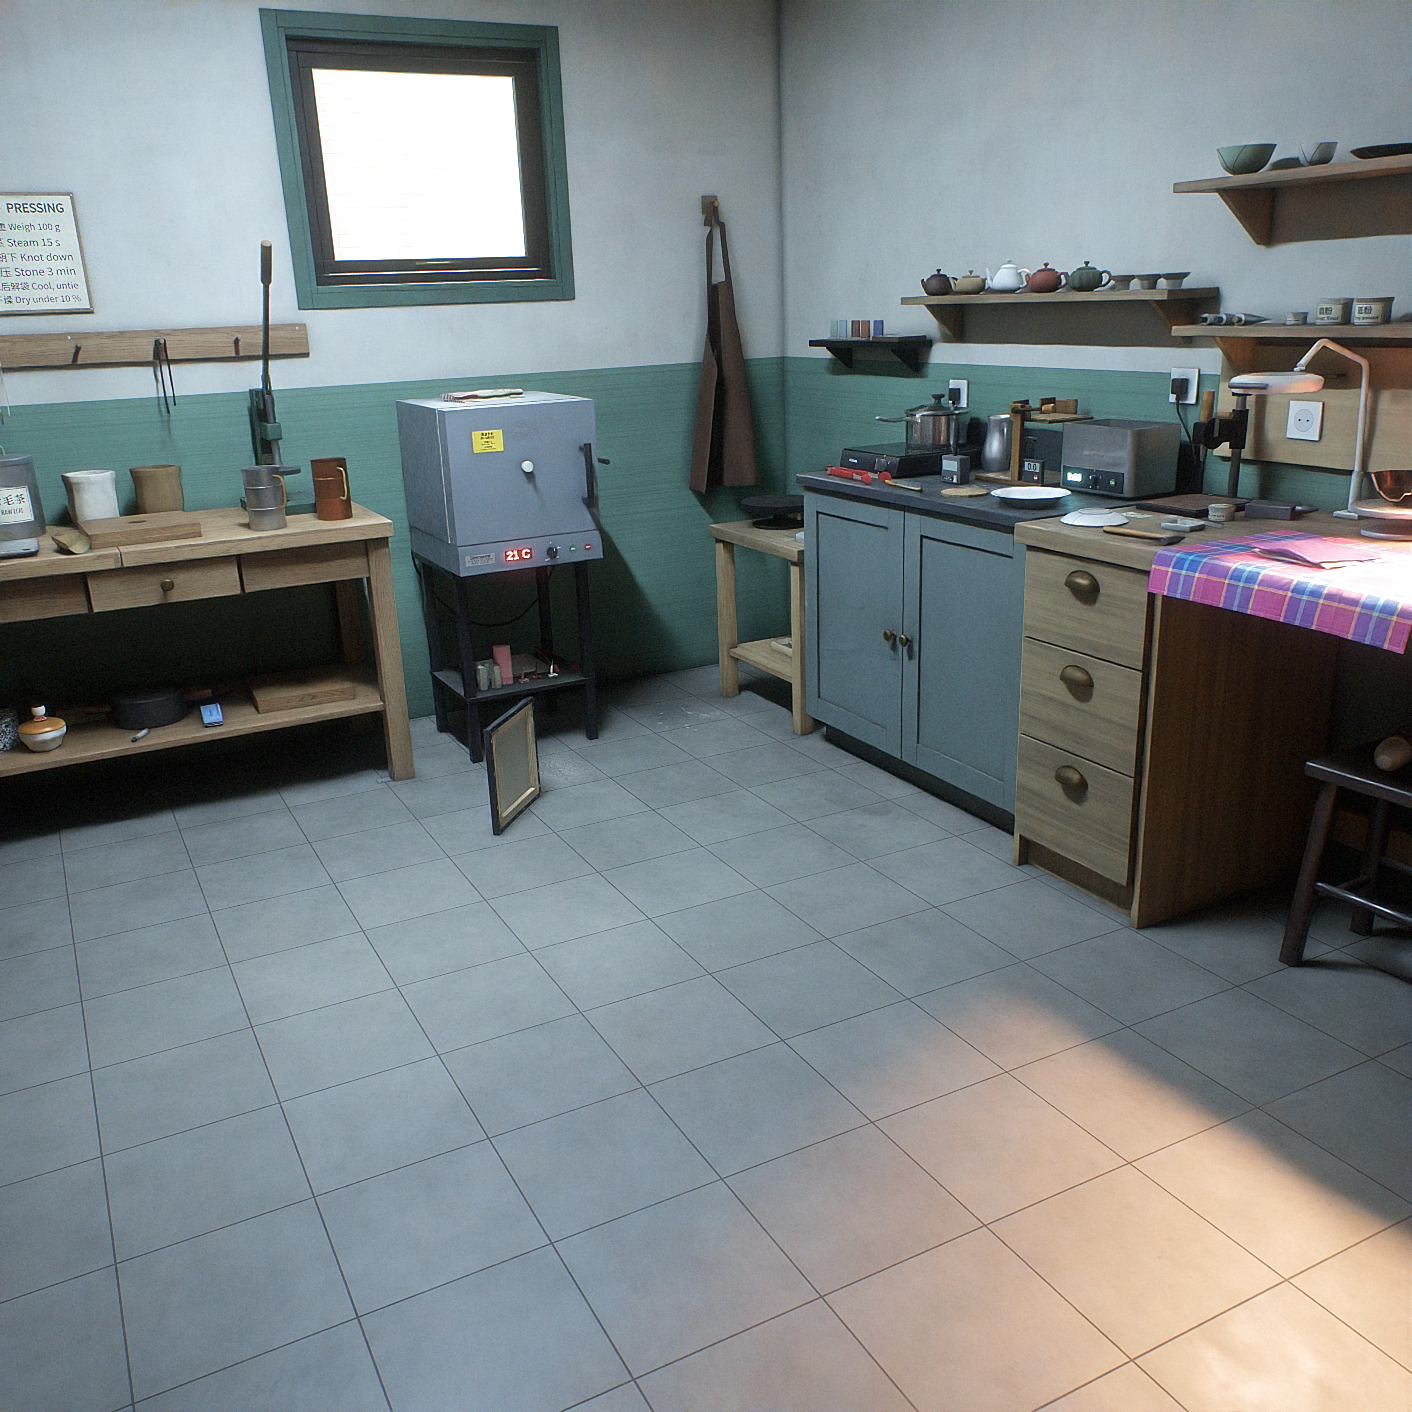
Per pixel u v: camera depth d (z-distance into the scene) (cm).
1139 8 316.5
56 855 351.7
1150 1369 173.1
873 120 414.4
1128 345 337.3
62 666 398.1
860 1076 238.8
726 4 440.8
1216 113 302.3
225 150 382.6
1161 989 264.0
